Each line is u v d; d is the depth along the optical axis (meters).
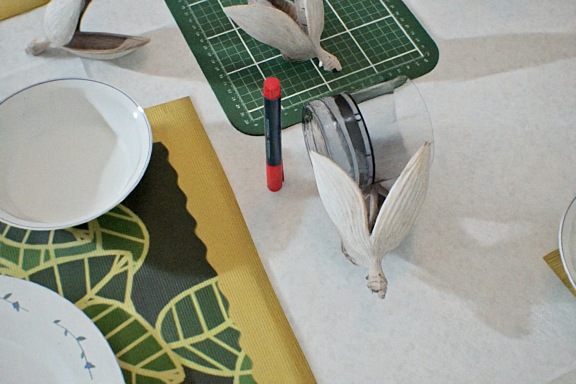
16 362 0.545
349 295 0.582
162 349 0.556
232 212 0.619
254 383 0.543
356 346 0.560
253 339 0.560
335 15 0.739
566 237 0.564
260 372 0.547
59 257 0.596
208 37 0.723
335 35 0.725
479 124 0.672
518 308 0.577
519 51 0.719
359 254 0.563
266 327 0.565
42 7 0.747
